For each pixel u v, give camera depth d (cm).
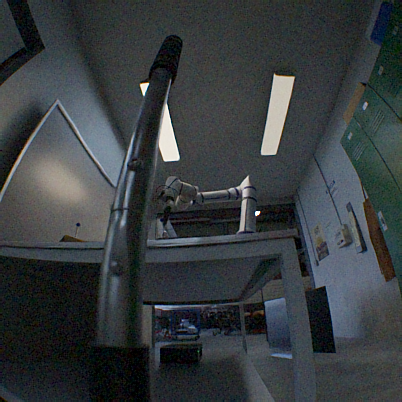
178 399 57.4
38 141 98.0
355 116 132.0
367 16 112.6
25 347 69.2
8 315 65.9
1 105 69.5
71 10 108.2
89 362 8.7
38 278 88.7
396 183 99.2
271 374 134.4
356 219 201.7
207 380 82.1
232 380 79.7
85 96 160.0
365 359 103.5
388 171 105.4
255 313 489.6
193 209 401.7
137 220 14.5
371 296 167.3
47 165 107.5
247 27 147.9
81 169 147.4
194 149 283.4
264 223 1301.3
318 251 301.8
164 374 91.9
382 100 98.4
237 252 50.4
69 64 127.7
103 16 123.8
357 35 138.1
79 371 72.2
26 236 86.1
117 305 10.9
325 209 277.1
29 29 73.8
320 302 178.4
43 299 97.4
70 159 132.7
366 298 175.5
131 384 8.4
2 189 69.7
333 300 247.6
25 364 54.2
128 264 12.5
